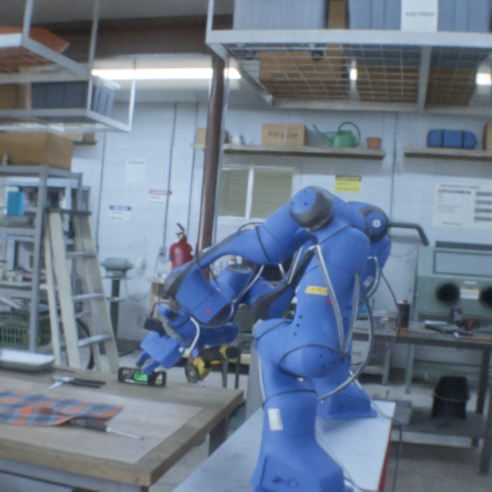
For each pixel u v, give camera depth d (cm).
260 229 148.9
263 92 325.1
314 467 124.1
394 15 228.3
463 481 332.8
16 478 141.5
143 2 350.1
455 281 523.7
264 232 147.6
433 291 528.1
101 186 663.0
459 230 581.2
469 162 577.8
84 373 213.7
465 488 322.4
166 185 647.3
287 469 125.0
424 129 586.8
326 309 126.8
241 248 149.5
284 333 127.5
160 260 650.2
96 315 668.4
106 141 662.2
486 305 515.5
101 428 153.0
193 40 376.2
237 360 400.1
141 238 654.7
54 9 365.6
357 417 185.9
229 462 143.5
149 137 650.8
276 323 134.2
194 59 382.4
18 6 360.1
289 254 149.0
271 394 129.1
